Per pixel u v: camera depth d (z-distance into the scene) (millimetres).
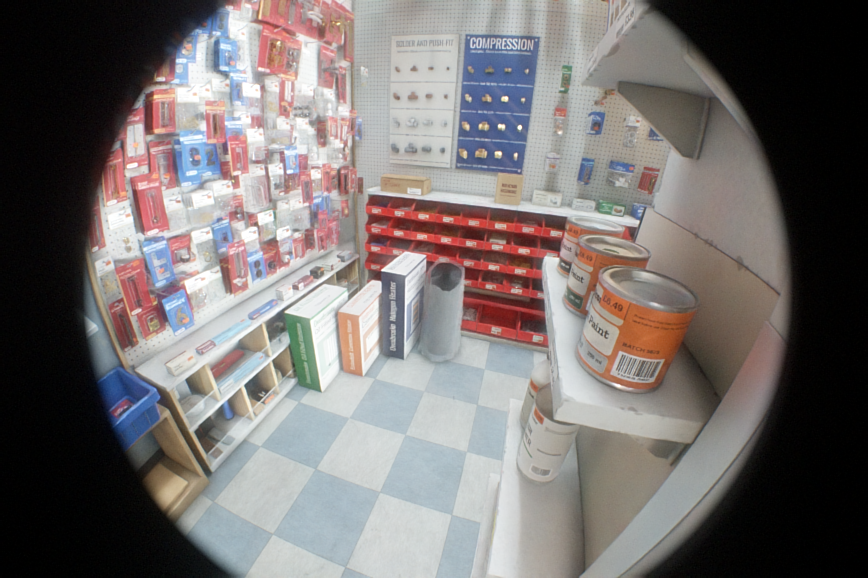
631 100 309
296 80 1504
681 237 333
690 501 182
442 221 1945
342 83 1845
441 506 1145
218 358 1365
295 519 1045
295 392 1626
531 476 492
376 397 1642
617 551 260
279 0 1148
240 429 1336
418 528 1063
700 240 292
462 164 2022
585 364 249
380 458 1320
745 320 209
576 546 406
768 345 148
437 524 1081
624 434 388
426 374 1828
